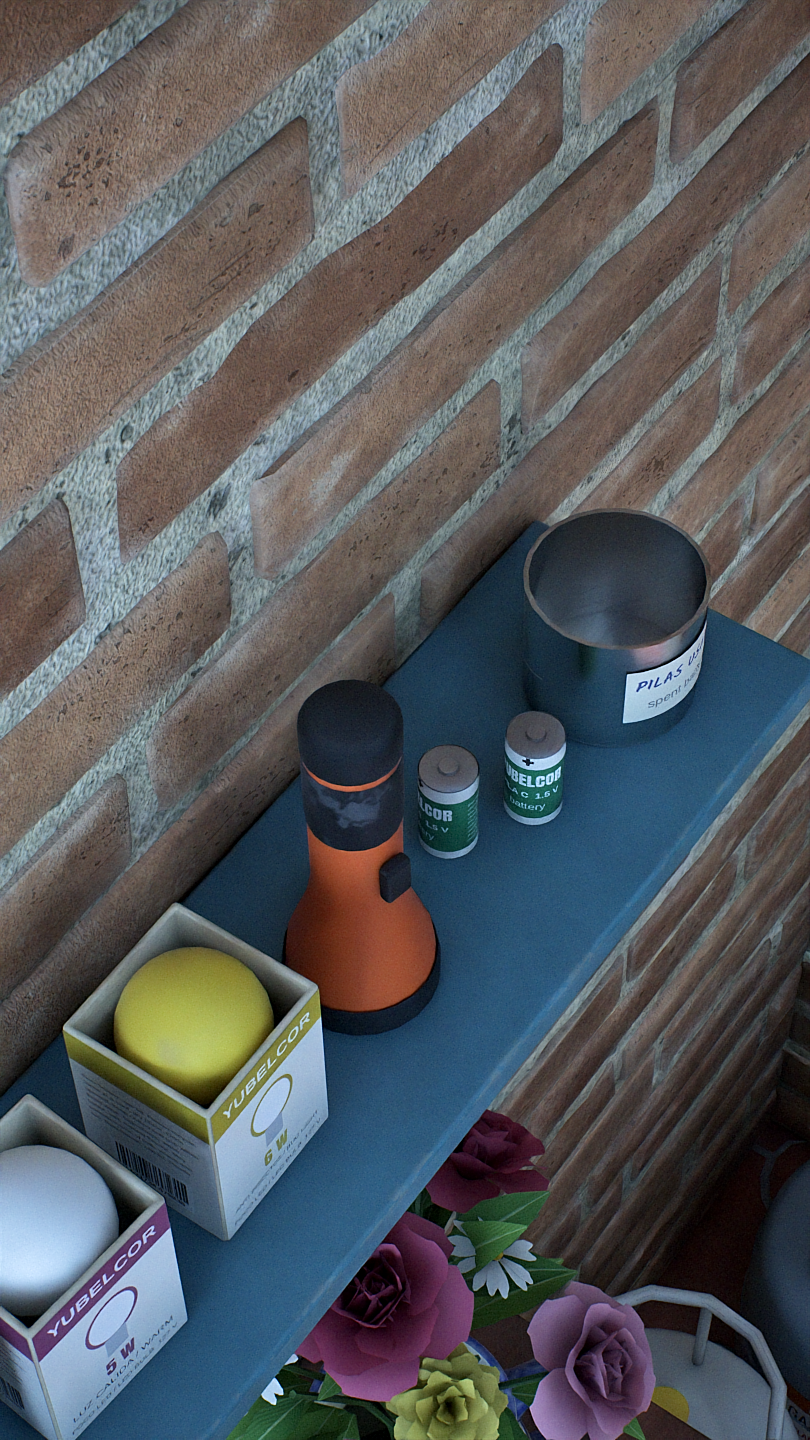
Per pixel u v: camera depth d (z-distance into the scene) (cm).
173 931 96.8
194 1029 91.7
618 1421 117.4
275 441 97.2
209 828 107.7
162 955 94.1
